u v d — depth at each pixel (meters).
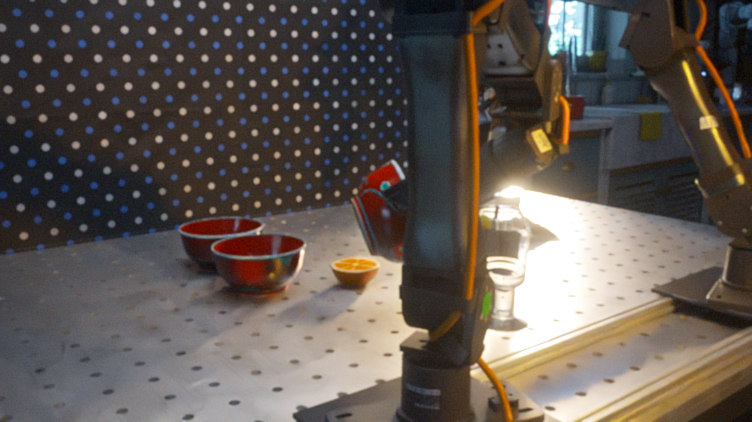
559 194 2.556
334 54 1.608
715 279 0.992
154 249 1.283
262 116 1.521
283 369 0.764
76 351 0.813
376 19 1.663
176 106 1.399
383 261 1.196
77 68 1.272
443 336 0.566
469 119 0.490
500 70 0.683
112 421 0.649
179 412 0.667
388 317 0.924
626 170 2.840
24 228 1.261
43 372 0.755
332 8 1.584
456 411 0.563
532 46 0.663
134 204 1.380
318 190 1.643
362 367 0.769
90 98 1.295
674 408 0.668
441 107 0.518
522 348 0.768
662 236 1.359
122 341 0.844
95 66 1.291
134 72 1.337
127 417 0.657
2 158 1.219
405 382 0.572
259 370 0.762
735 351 0.764
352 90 1.655
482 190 0.767
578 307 0.957
